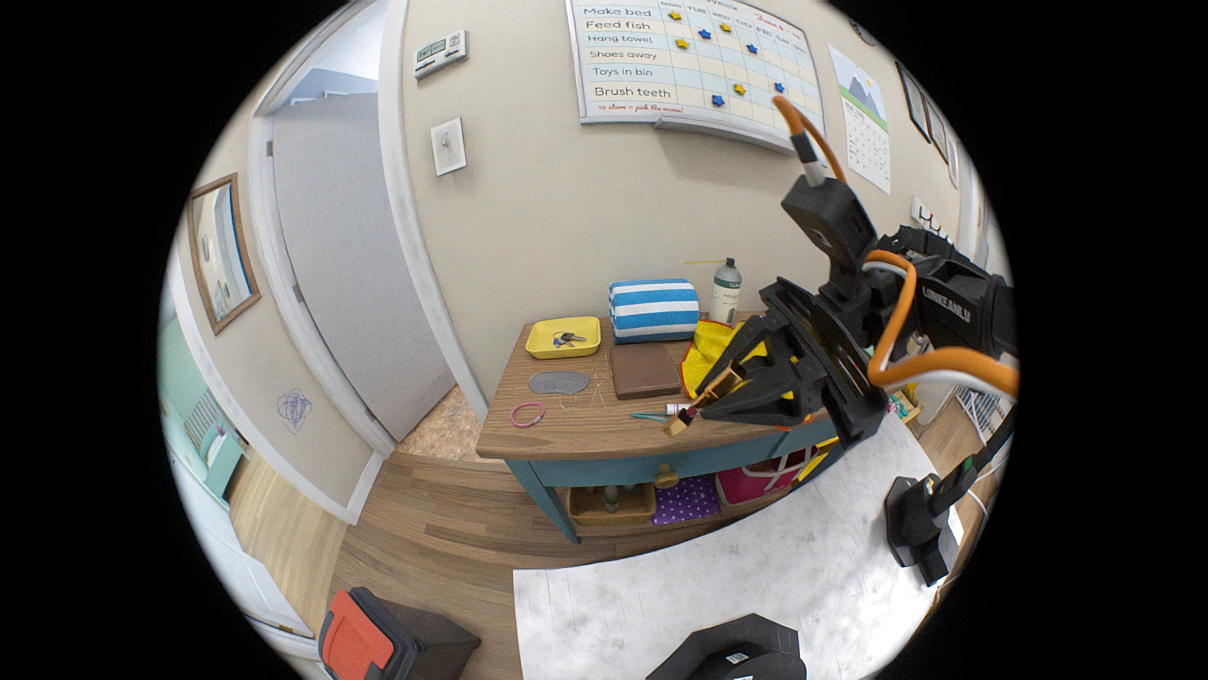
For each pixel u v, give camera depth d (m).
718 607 0.169
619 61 0.210
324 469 0.638
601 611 0.193
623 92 0.255
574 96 0.268
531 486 0.374
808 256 0.422
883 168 0.186
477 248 0.448
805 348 0.122
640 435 0.279
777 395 0.117
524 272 0.485
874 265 0.080
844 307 0.091
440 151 0.309
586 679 0.109
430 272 0.459
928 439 0.490
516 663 0.349
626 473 0.331
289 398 0.518
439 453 1.133
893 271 0.066
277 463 0.372
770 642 0.094
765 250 0.432
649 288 0.391
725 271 0.373
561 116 0.294
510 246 0.450
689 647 0.128
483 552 0.725
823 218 0.064
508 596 0.582
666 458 0.307
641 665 0.122
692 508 0.671
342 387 0.822
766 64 0.145
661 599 0.197
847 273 0.085
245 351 0.286
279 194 0.269
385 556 0.617
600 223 0.425
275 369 0.451
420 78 0.184
